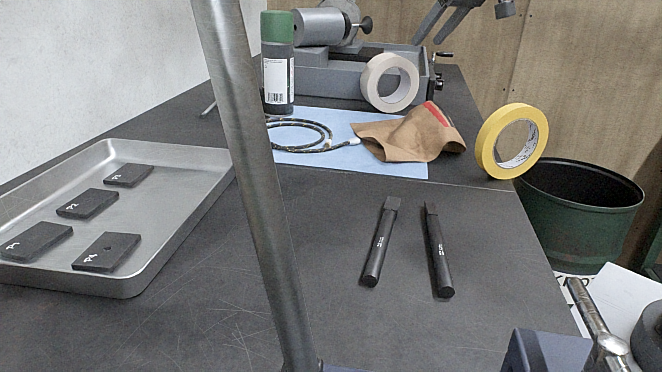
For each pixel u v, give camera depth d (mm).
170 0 935
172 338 354
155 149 643
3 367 322
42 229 468
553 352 214
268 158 160
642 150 1563
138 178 593
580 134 1574
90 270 419
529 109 618
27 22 592
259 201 163
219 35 137
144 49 863
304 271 440
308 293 410
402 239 501
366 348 354
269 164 161
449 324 382
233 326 369
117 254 435
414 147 738
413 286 427
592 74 1479
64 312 374
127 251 445
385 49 1415
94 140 729
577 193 1591
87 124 729
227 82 144
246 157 155
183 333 359
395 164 695
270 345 352
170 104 933
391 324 379
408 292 418
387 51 1412
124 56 804
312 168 668
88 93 723
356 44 1260
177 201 549
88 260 424
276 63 830
